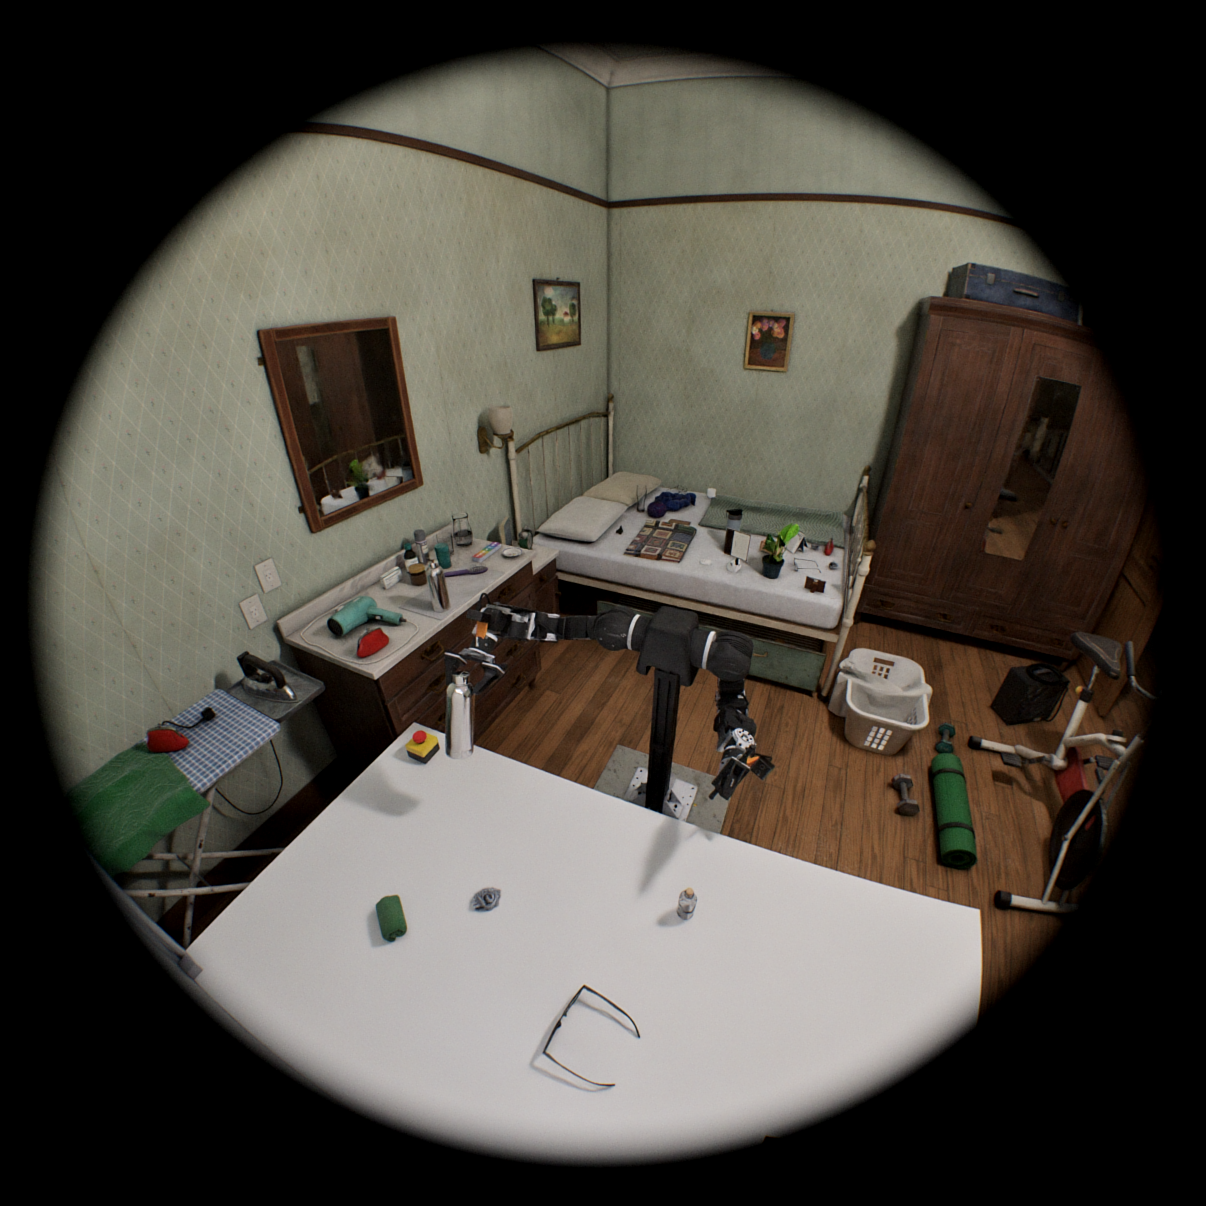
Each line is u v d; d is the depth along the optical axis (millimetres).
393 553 2268
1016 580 2740
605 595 3754
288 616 1798
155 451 1284
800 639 2921
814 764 2358
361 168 1586
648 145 2901
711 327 3343
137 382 1181
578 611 3562
